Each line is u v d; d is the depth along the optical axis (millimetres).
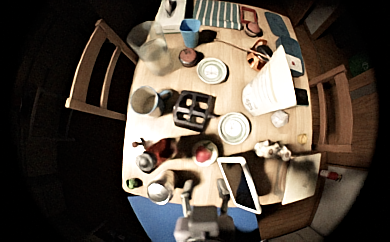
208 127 401
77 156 1072
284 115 353
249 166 372
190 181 190
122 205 971
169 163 384
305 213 847
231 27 459
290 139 380
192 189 171
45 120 898
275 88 243
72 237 552
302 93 399
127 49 644
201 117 385
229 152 384
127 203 977
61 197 869
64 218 770
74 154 1077
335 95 927
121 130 1113
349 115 305
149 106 413
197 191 364
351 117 292
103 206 962
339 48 1243
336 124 893
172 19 427
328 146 397
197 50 452
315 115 1065
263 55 349
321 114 494
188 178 373
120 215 946
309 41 1251
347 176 557
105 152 1078
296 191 274
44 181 723
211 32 467
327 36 1287
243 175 274
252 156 378
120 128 1117
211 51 449
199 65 416
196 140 395
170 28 440
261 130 392
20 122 484
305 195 267
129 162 387
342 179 611
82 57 376
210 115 383
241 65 435
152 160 183
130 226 919
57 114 1117
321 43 1249
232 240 76
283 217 875
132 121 412
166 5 404
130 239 796
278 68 232
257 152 350
